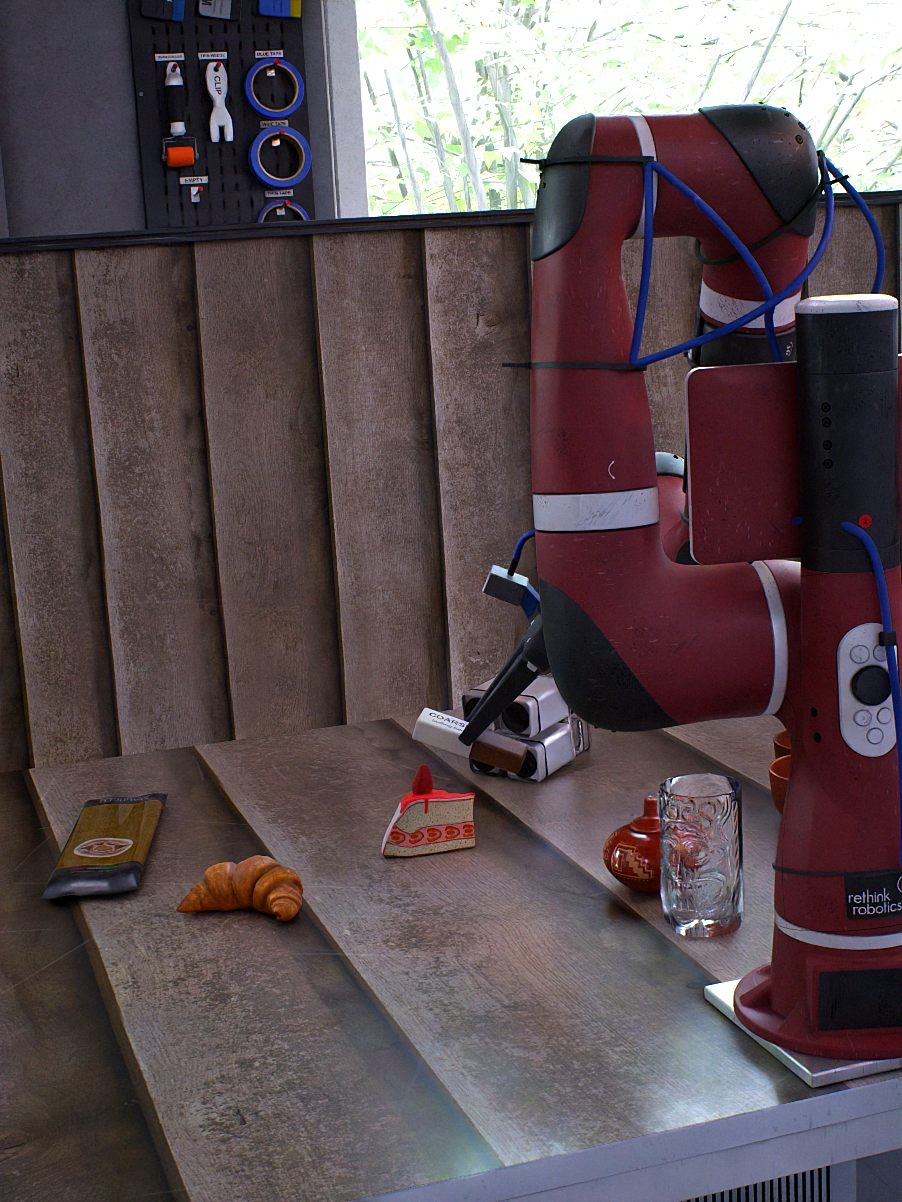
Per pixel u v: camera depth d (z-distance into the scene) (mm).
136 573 2494
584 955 1736
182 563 2512
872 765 1458
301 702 2602
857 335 1403
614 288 1467
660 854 1852
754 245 1517
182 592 2519
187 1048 1581
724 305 1562
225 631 2548
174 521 2499
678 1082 1465
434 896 1917
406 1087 1485
